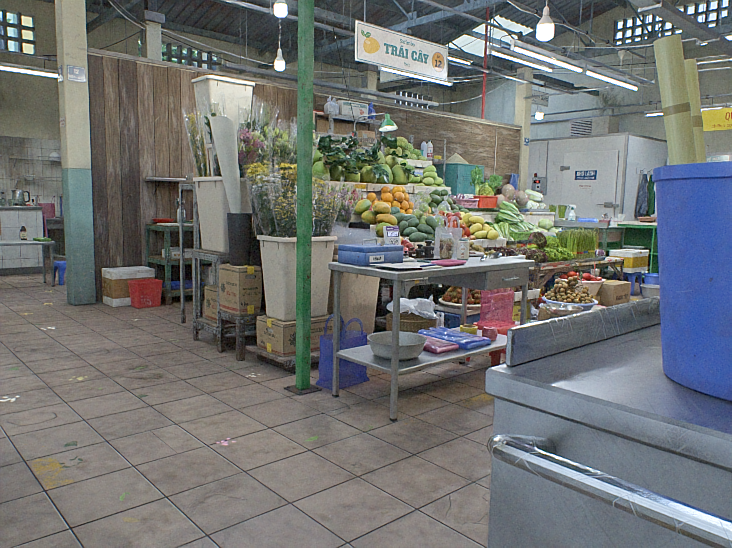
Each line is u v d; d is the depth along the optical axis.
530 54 5.282
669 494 0.593
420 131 8.236
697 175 0.622
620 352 0.842
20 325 4.536
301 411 2.816
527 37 6.084
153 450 2.347
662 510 0.470
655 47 0.663
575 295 4.521
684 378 0.678
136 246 5.758
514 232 6.156
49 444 2.381
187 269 6.138
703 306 0.640
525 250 5.864
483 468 2.251
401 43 4.927
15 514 1.854
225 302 3.761
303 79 2.910
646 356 0.823
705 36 5.073
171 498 1.974
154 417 2.699
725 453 0.543
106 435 2.484
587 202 10.586
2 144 9.020
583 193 10.631
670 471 0.591
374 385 3.242
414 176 5.391
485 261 3.198
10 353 3.729
